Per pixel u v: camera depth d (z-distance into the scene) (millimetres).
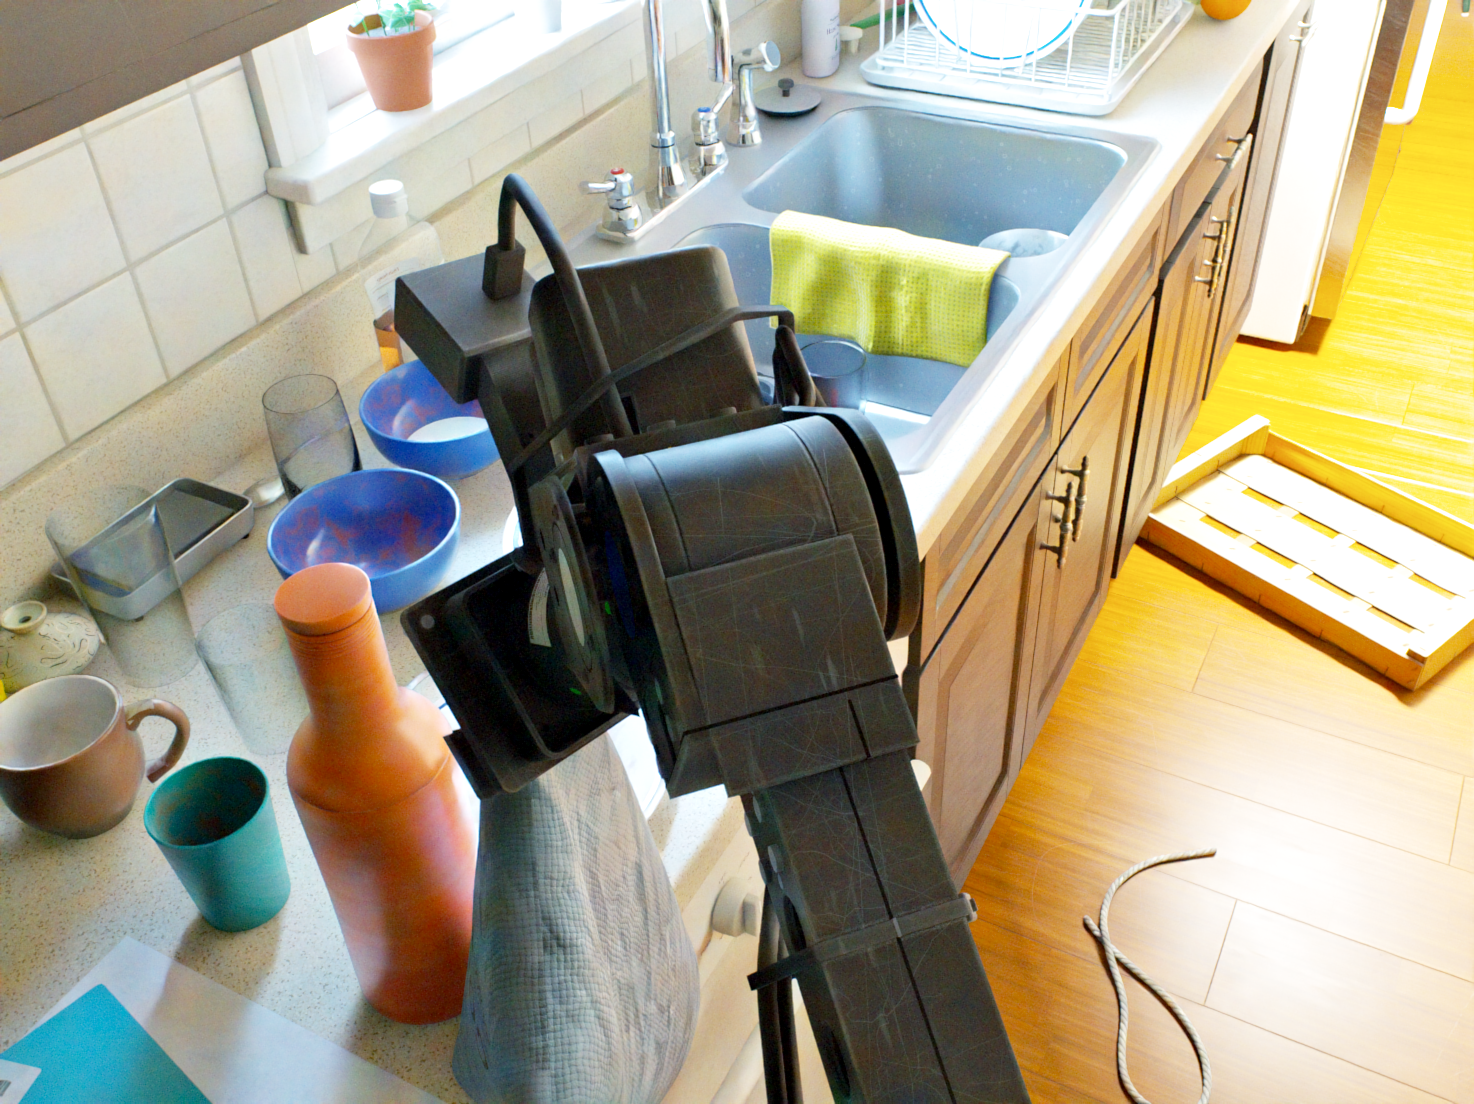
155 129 1142
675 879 904
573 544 296
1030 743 2018
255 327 1301
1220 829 2075
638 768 957
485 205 1526
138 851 938
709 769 310
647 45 1590
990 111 1907
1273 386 3023
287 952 869
